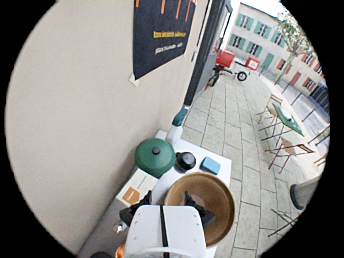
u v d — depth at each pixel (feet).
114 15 0.377
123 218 0.446
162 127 2.499
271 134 7.372
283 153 6.106
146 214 0.427
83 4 0.235
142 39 0.637
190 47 1.897
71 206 0.540
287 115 5.194
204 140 5.978
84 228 0.742
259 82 17.796
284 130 8.214
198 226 0.349
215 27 4.159
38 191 0.301
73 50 0.308
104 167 0.849
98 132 0.648
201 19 1.738
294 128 4.570
